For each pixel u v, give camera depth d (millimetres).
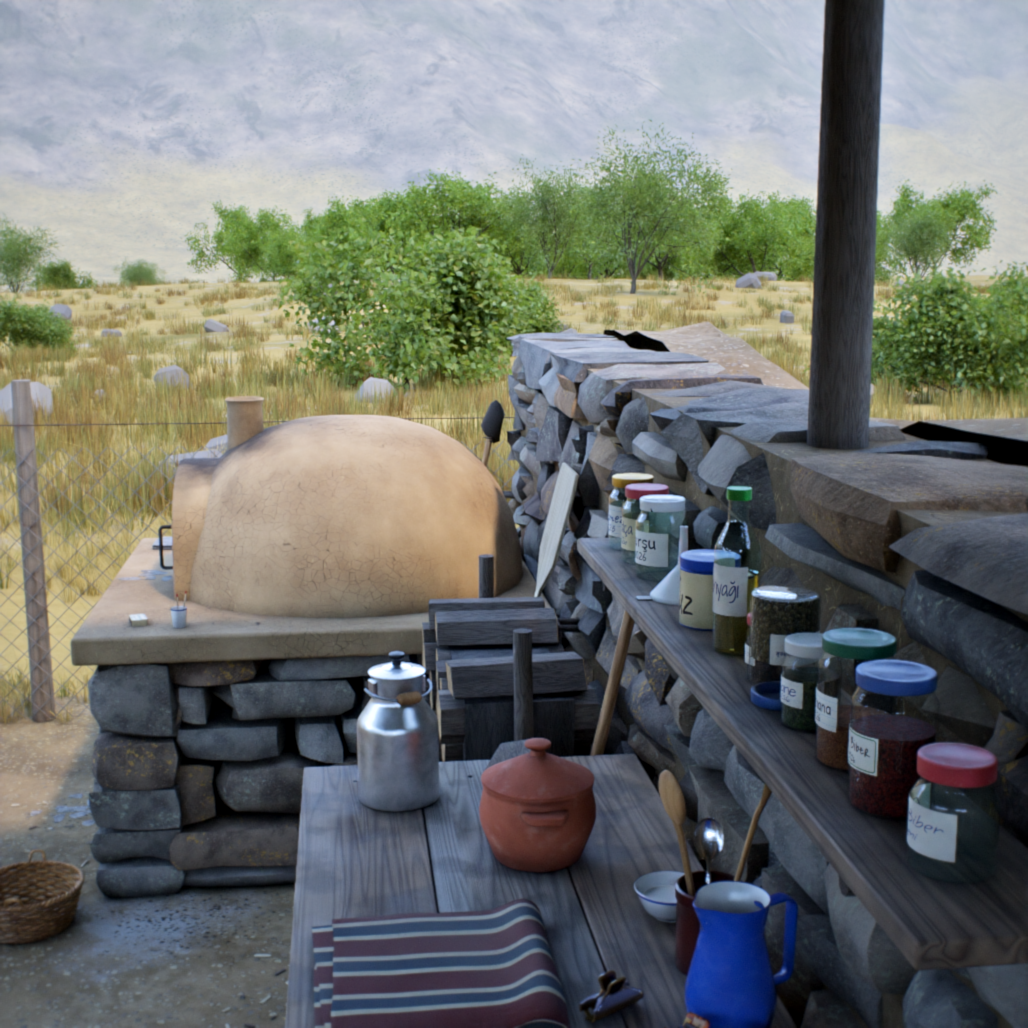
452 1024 1817
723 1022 1763
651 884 2189
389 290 19626
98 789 4044
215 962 3687
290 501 4146
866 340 2269
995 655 1384
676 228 48713
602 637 3725
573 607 4161
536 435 4840
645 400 3173
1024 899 1166
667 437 2751
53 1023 3395
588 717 3108
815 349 2291
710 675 1791
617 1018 1865
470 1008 1848
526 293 30584
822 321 2267
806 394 2981
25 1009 3458
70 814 4668
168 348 32032
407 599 4127
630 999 1879
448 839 2439
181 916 3944
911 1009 1609
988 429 2239
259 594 4125
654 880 2193
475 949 2010
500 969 1951
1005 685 1357
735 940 1759
